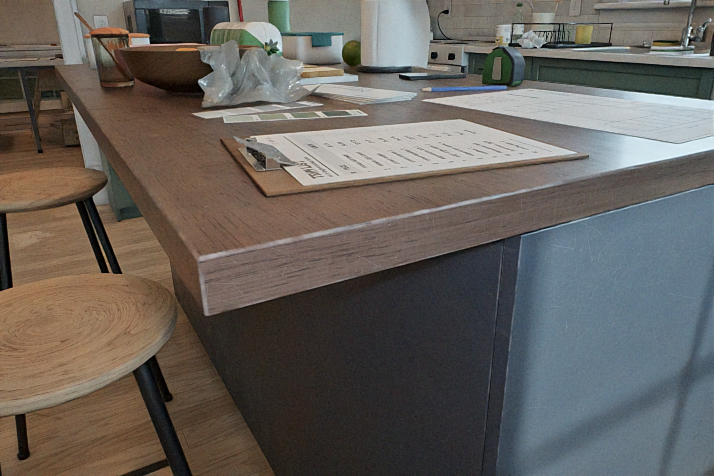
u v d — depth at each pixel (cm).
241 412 153.1
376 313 69.9
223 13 180.7
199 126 69.9
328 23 372.7
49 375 62.6
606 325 56.0
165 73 94.2
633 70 214.0
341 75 122.0
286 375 109.0
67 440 144.7
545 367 52.7
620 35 279.5
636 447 69.1
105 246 142.6
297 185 43.3
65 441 144.3
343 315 79.0
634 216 52.3
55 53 482.1
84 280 85.6
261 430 136.5
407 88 108.1
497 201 41.9
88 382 62.4
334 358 85.2
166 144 59.7
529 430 54.8
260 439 139.3
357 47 158.6
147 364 71.9
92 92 104.9
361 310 73.5
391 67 139.8
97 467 135.8
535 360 51.4
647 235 54.5
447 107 84.0
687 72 196.4
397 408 69.9
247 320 127.5
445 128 65.5
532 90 103.2
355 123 71.3
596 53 222.6
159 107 85.8
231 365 152.5
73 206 329.5
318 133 63.1
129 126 70.2
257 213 38.0
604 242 51.1
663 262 57.9
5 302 79.1
